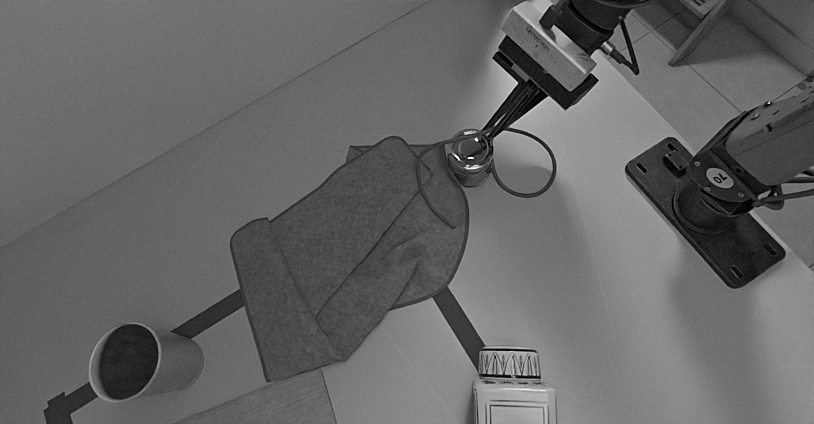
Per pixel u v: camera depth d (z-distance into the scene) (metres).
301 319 0.552
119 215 0.653
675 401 0.498
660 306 0.531
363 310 0.562
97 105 0.556
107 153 0.622
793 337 0.505
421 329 0.554
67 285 0.627
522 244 0.573
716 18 1.408
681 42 1.582
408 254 0.576
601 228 0.569
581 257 0.560
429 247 0.577
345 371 0.548
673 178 0.568
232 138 0.674
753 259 0.527
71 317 0.611
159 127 0.634
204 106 0.646
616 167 0.592
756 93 1.490
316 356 0.541
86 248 0.642
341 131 0.657
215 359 0.570
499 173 0.608
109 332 0.488
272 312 0.570
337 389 0.542
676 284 0.537
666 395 0.501
